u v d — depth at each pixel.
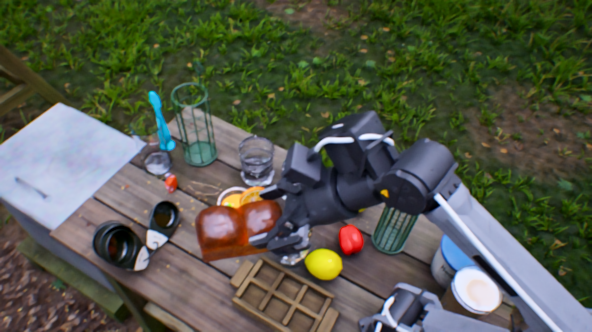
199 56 2.461
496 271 0.452
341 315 0.828
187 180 1.010
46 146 1.290
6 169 1.229
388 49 2.597
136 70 2.357
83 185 1.209
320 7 2.847
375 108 2.249
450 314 0.634
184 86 2.296
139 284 0.846
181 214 0.951
